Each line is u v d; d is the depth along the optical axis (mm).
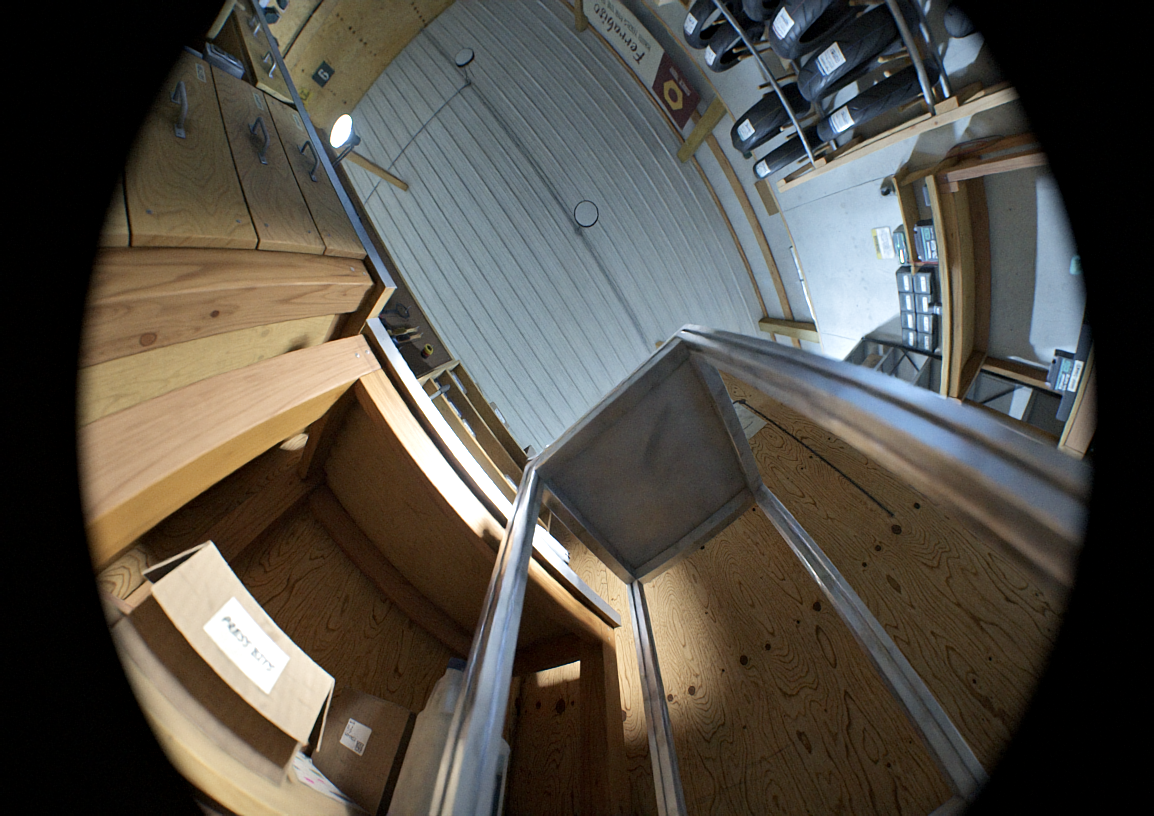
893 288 958
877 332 1264
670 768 251
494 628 239
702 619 661
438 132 2286
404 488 558
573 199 2718
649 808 300
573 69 2072
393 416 426
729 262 2911
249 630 100
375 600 567
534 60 2000
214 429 112
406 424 451
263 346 252
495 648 223
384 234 2686
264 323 227
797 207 1467
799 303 2293
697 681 519
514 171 2572
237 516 254
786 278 2292
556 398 3516
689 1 789
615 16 1320
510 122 2330
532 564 586
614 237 2873
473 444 1253
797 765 213
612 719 443
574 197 2708
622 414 506
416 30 1523
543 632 747
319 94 1283
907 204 550
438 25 1587
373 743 201
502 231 2821
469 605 706
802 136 766
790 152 873
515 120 2325
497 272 2988
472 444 1253
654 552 678
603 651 601
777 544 657
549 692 743
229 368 192
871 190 775
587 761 360
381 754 187
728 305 3113
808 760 206
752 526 775
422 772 165
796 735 262
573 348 3312
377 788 138
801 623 441
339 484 565
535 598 550
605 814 246
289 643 140
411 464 434
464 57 1637
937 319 685
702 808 250
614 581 1024
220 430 120
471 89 2100
